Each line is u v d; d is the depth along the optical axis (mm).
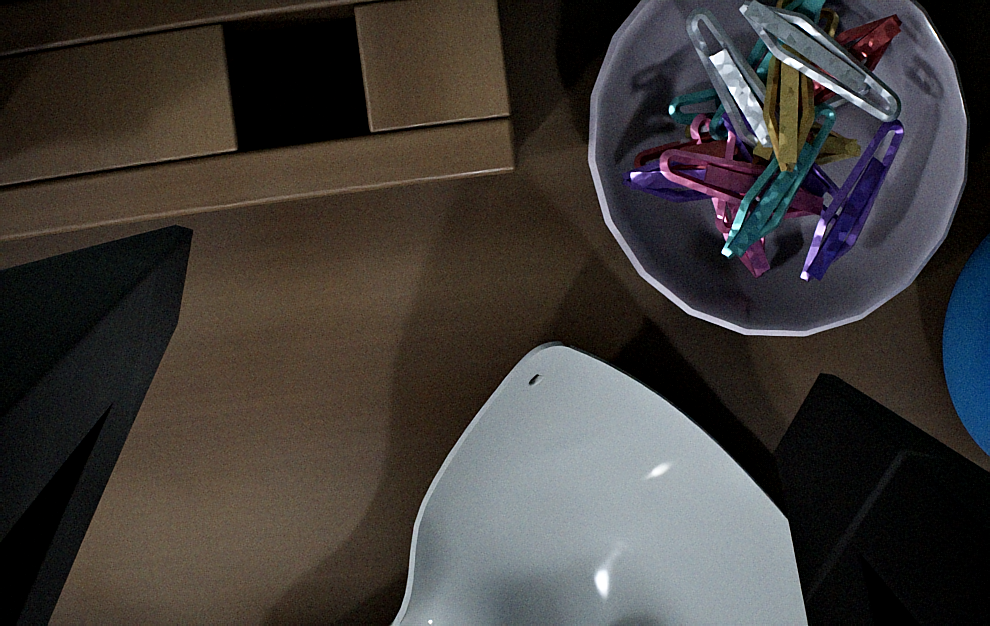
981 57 303
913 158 291
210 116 250
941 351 314
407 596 286
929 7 300
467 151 254
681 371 310
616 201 281
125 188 251
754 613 304
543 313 306
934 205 285
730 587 306
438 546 289
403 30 250
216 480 308
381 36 250
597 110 273
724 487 301
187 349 303
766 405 313
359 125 289
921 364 314
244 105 267
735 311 286
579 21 296
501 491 291
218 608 313
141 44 247
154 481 307
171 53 248
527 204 302
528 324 307
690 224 300
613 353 309
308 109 288
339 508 311
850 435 101
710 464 298
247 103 272
